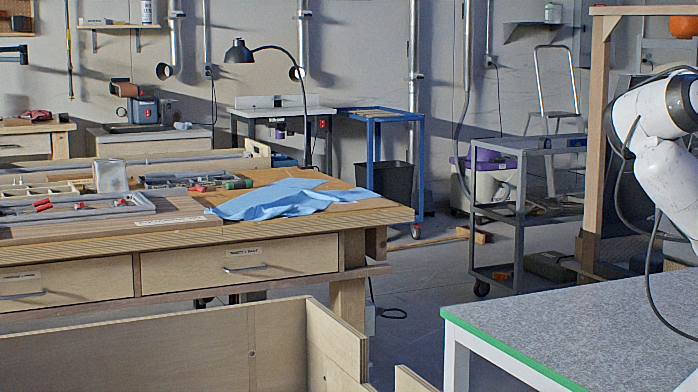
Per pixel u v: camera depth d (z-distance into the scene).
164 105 5.593
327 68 6.390
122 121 5.857
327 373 1.203
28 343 1.107
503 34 6.944
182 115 6.016
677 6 3.465
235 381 1.234
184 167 3.375
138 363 1.172
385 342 4.149
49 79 5.620
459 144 6.958
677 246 3.709
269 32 6.164
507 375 3.753
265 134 6.286
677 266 3.724
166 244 2.439
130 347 1.163
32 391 1.120
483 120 7.010
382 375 3.760
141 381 1.178
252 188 3.096
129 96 5.381
